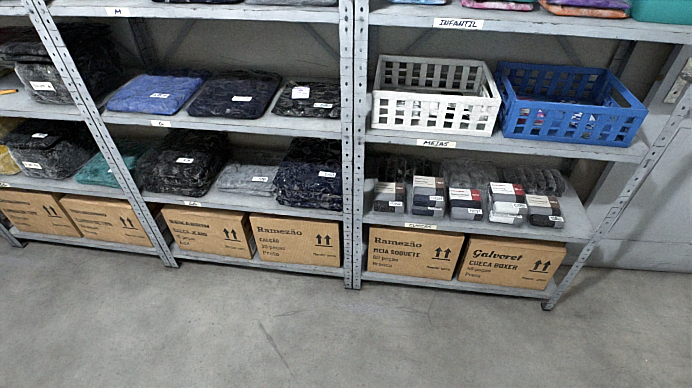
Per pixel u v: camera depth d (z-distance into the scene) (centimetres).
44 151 145.3
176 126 121.5
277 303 166.8
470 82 131.7
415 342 152.9
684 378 140.1
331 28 133.6
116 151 132.7
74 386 138.1
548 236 132.7
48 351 148.3
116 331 155.6
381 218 138.8
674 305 164.9
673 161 136.1
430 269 158.2
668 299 167.4
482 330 156.9
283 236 156.3
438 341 153.2
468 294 170.4
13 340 151.5
